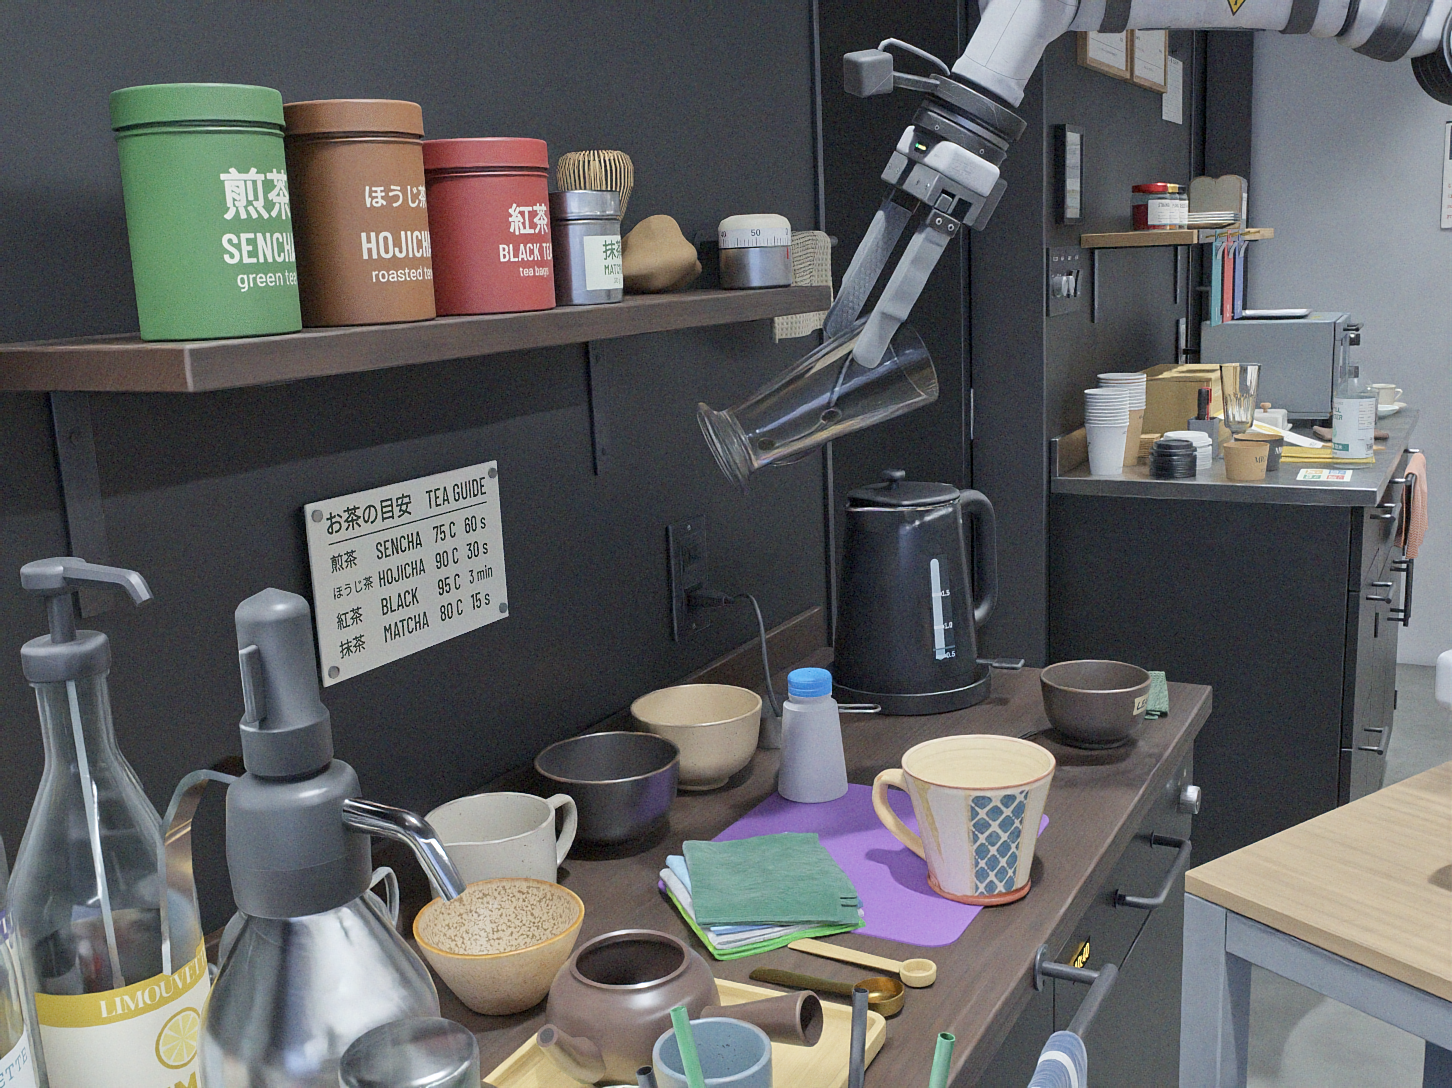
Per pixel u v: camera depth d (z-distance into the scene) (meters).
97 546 0.828
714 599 1.421
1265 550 2.412
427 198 0.849
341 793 0.530
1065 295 2.564
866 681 1.465
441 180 0.842
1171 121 3.287
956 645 1.458
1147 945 1.369
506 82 1.140
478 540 1.128
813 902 0.989
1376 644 2.793
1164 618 2.519
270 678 0.517
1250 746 2.491
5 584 0.782
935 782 0.996
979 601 1.580
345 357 0.726
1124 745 1.333
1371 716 2.794
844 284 0.973
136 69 0.836
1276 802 2.489
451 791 1.134
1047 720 1.412
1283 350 3.040
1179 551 2.483
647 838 1.168
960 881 1.018
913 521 1.432
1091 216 2.719
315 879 0.523
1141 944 1.343
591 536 1.287
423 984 0.557
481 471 1.126
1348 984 0.939
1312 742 2.438
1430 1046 1.280
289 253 0.705
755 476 1.562
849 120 2.515
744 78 1.486
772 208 1.559
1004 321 2.496
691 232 1.410
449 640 1.121
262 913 0.524
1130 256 3.013
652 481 1.374
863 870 1.086
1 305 0.770
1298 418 3.225
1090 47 2.593
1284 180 4.233
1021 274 2.464
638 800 1.110
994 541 1.565
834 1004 0.866
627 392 1.325
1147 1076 1.412
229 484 0.917
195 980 0.626
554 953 0.883
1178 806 1.464
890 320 0.916
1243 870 1.038
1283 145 4.215
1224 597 2.461
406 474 1.065
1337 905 0.977
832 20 2.492
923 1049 0.841
